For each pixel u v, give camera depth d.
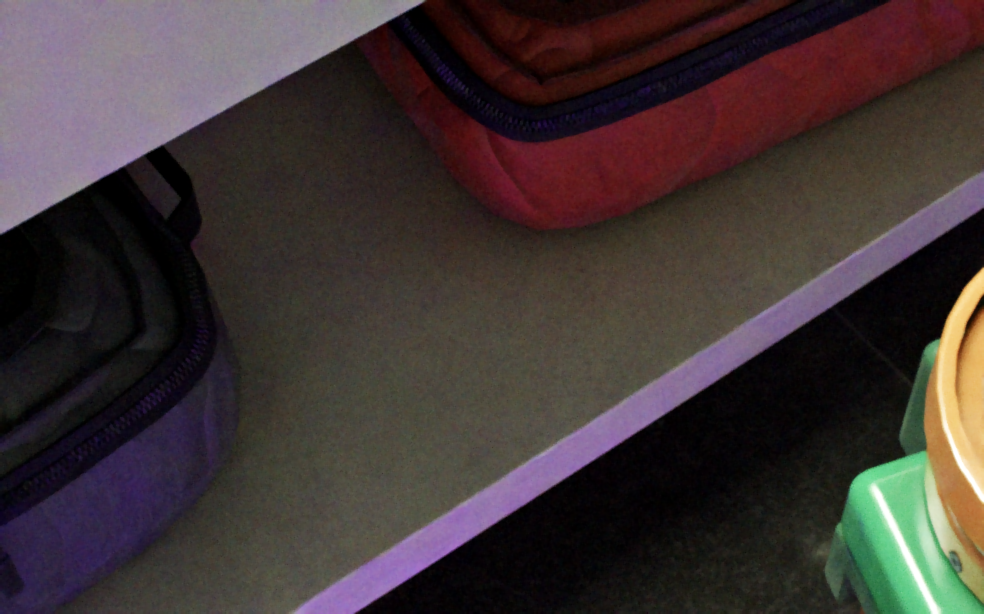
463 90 0.742
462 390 0.761
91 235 0.688
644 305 0.779
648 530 0.901
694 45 0.741
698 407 0.937
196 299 0.685
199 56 0.469
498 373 0.765
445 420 0.754
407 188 0.820
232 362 0.709
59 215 0.690
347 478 0.742
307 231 0.810
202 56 0.469
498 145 0.744
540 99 0.733
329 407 0.760
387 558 0.725
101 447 0.654
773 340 0.792
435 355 0.771
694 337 0.769
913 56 0.795
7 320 0.659
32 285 0.668
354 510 0.734
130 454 0.666
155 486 0.682
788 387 0.940
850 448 0.919
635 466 0.921
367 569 0.722
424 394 0.761
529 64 0.735
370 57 0.806
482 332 0.776
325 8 0.483
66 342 0.659
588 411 0.752
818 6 0.753
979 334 0.342
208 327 0.680
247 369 0.773
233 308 0.790
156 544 0.730
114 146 0.471
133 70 0.459
